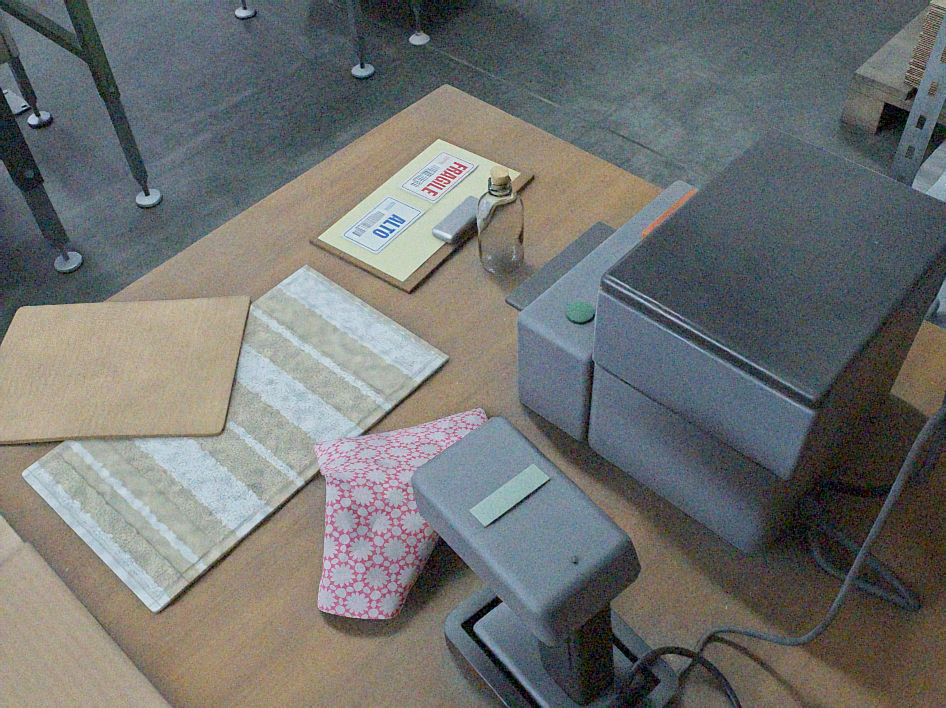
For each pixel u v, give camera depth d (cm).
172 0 297.8
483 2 287.9
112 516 66.3
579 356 62.1
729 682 57.0
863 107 233.6
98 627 60.3
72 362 76.2
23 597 61.8
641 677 55.0
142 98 260.7
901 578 61.1
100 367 75.6
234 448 69.9
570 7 283.8
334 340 76.7
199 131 248.8
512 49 269.2
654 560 62.8
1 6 218.9
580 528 47.8
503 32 275.6
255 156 240.3
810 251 56.0
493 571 46.9
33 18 210.3
